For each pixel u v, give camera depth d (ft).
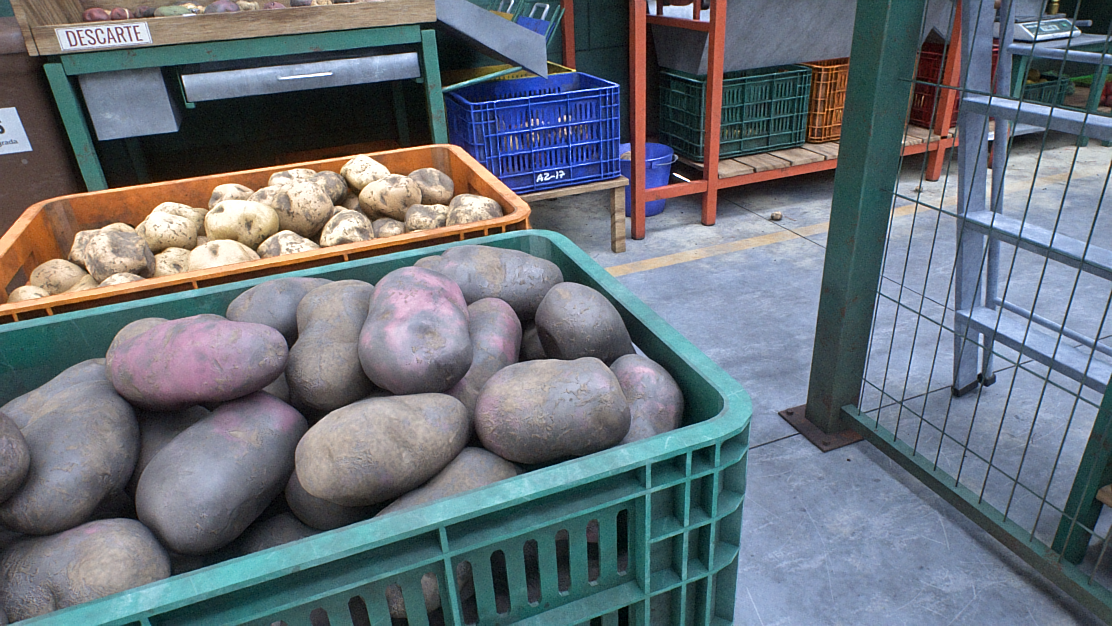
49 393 1.732
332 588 1.115
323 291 1.661
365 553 1.162
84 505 1.283
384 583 1.202
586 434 1.351
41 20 6.000
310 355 1.522
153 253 2.590
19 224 2.596
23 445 1.220
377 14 6.507
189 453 1.336
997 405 5.479
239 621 1.074
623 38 10.082
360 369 1.529
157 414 1.595
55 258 2.789
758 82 9.207
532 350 1.910
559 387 1.347
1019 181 10.132
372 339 1.427
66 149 6.823
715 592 1.581
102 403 1.424
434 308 1.481
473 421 1.548
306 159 8.890
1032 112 3.892
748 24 8.621
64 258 2.887
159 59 6.051
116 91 6.117
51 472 1.264
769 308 7.080
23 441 1.234
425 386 1.437
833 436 5.201
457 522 1.151
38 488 1.245
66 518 1.262
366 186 2.771
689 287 7.595
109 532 1.252
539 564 1.317
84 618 1.001
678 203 10.017
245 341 1.395
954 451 5.027
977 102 4.183
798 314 6.939
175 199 3.008
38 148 6.627
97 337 1.906
